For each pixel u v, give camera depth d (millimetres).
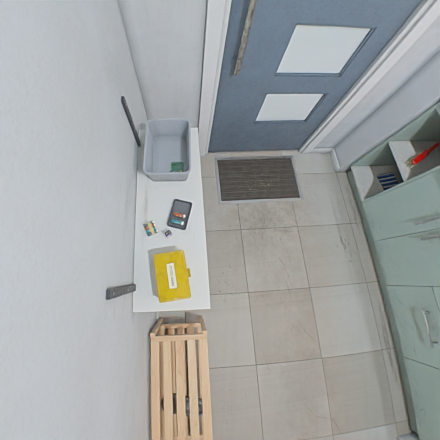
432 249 1081
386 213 1374
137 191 972
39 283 302
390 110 1260
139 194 967
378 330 1392
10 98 260
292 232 1632
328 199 1722
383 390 1267
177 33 885
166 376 1003
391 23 858
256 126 1543
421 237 1143
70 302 382
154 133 1042
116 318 622
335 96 1280
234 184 1760
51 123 349
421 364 1112
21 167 278
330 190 1749
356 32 920
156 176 916
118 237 685
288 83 1182
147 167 924
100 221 544
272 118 1490
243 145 1774
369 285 1495
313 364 1332
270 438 1196
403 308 1249
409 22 832
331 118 1444
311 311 1443
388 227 1361
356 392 1269
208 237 1620
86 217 467
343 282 1505
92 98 519
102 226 556
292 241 1608
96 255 509
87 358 428
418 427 1084
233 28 893
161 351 1265
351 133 1603
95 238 508
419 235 1154
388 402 1242
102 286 534
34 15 303
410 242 1210
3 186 247
